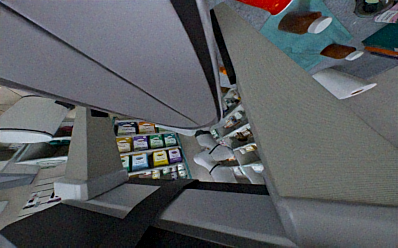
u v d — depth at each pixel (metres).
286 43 0.332
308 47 0.366
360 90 0.458
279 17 0.261
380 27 0.359
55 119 0.995
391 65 0.493
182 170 1.301
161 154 1.379
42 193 1.032
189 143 1.976
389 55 0.429
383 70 0.511
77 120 0.052
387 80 0.516
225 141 1.244
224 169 0.530
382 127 0.541
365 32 0.364
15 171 0.959
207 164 0.566
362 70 0.560
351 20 0.312
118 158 0.056
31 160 0.969
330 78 0.486
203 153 0.620
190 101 0.054
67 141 1.229
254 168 0.964
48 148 1.220
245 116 1.200
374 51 0.436
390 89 0.512
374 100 0.552
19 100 0.946
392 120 0.517
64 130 1.419
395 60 0.484
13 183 1.025
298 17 0.271
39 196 1.013
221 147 0.607
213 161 0.589
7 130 0.744
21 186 1.037
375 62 0.526
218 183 0.050
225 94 1.153
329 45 0.379
